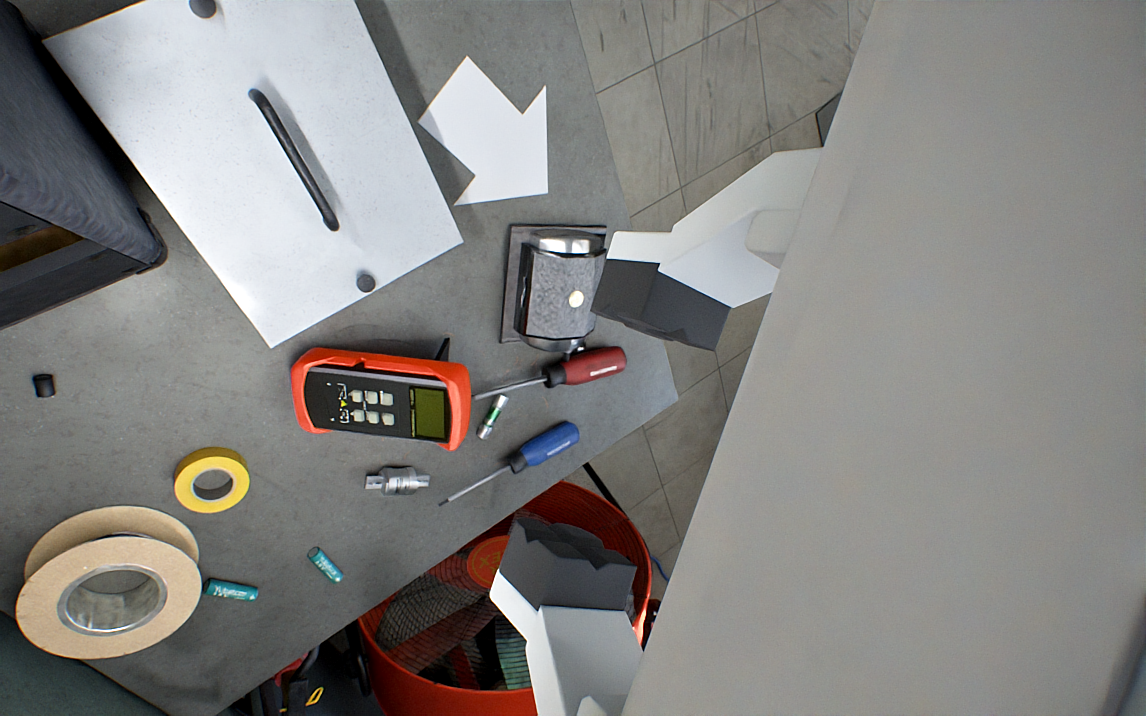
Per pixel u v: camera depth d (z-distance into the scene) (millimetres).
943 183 57
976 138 55
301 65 416
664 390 833
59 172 271
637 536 1517
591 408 782
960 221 55
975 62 57
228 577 635
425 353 638
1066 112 50
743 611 62
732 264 97
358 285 487
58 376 489
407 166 477
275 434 596
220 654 668
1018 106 53
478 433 701
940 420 52
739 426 68
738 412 69
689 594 68
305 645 719
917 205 58
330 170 452
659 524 2379
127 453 538
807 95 1851
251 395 569
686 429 2222
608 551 115
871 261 60
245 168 425
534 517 1722
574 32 574
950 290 54
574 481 2055
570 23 568
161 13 370
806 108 1870
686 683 65
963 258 54
